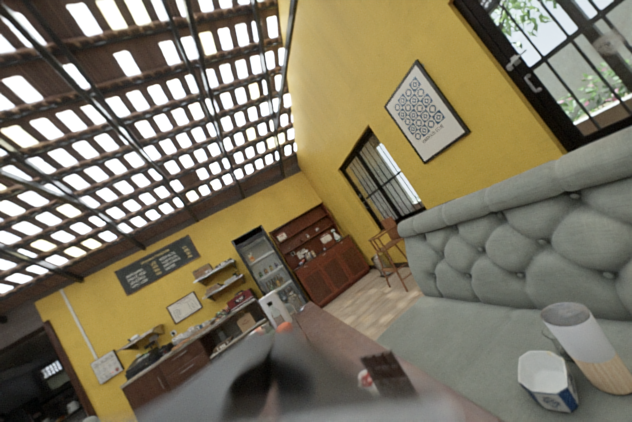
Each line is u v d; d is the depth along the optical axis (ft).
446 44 5.057
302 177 16.547
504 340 2.585
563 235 2.284
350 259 14.375
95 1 6.583
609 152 1.872
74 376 10.920
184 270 13.231
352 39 7.088
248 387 0.267
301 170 16.668
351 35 7.044
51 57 4.821
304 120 12.394
